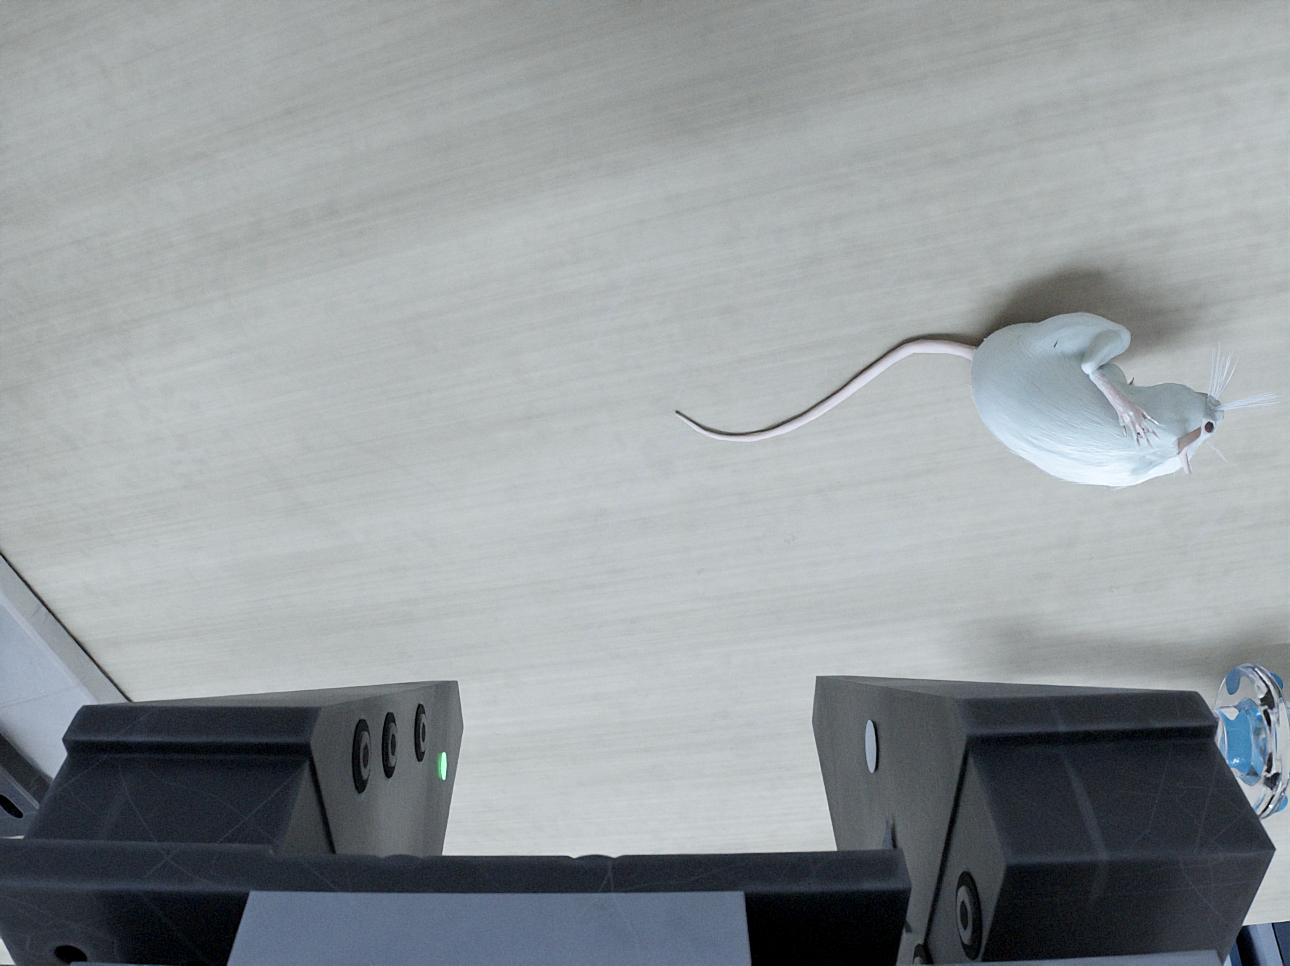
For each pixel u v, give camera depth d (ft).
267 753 0.358
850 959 0.313
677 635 1.085
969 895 0.349
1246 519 0.911
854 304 0.855
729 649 1.085
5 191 0.907
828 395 0.905
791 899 0.299
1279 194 0.753
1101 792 0.338
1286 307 0.800
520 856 0.309
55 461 1.078
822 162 0.795
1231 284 0.797
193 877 0.303
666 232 0.845
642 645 1.100
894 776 0.455
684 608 1.063
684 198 0.827
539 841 1.313
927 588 1.005
